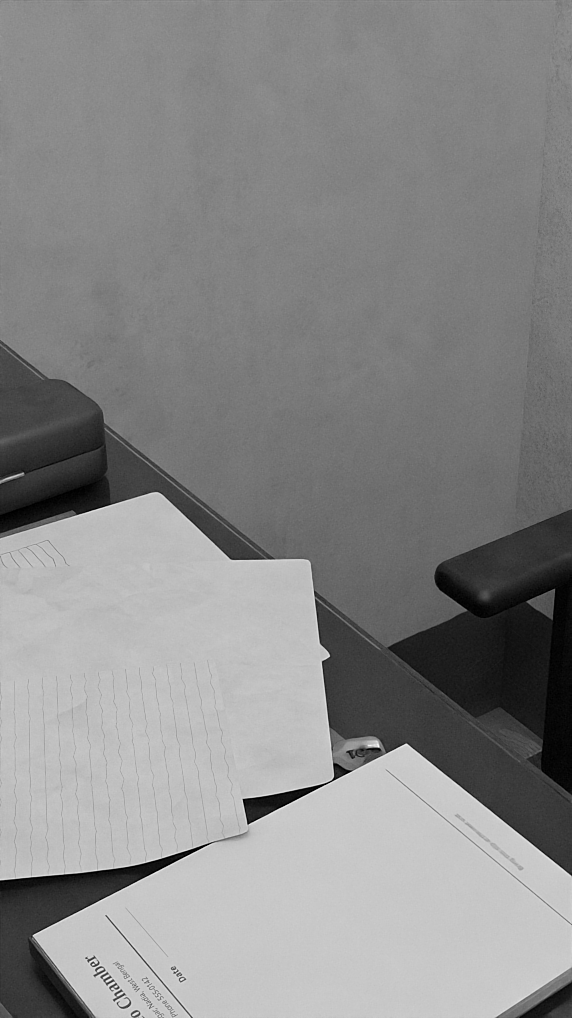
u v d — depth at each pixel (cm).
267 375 149.4
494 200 157.1
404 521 170.6
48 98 123.0
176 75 129.0
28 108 122.4
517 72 151.3
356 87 140.5
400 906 63.5
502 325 166.0
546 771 122.0
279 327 147.7
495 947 61.5
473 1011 58.6
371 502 166.1
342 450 160.0
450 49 145.1
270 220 141.4
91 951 61.5
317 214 144.3
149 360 140.3
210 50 129.8
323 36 136.0
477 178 154.4
